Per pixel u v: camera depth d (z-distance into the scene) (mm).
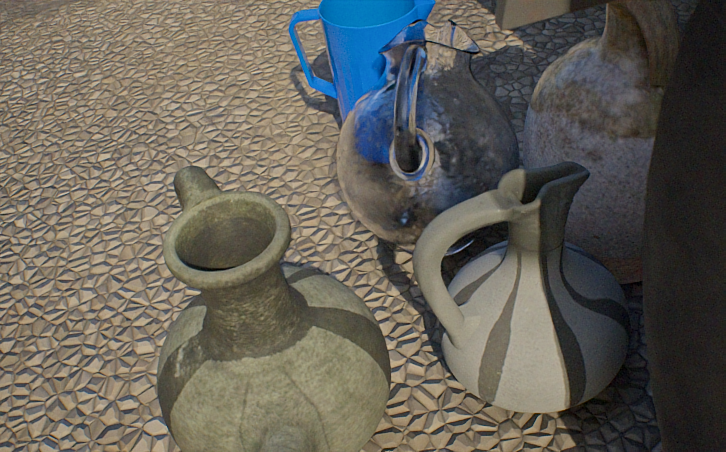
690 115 307
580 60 634
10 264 844
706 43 287
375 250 793
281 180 894
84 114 1056
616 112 603
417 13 791
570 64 639
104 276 812
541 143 654
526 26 1083
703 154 305
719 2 273
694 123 304
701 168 310
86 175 949
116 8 1297
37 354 741
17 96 1122
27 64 1194
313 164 908
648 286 399
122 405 686
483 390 595
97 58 1172
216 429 523
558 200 538
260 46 1129
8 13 1359
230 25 1190
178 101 1047
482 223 528
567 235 688
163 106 1042
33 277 824
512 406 591
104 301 785
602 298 587
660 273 369
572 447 605
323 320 555
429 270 536
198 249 522
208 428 525
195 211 519
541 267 564
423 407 650
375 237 807
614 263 692
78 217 890
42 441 664
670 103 330
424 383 668
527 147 683
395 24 770
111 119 1036
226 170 920
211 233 529
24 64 1195
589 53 632
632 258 683
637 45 603
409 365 684
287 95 1023
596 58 623
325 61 1074
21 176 967
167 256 487
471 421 635
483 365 585
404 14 849
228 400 521
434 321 717
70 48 1211
